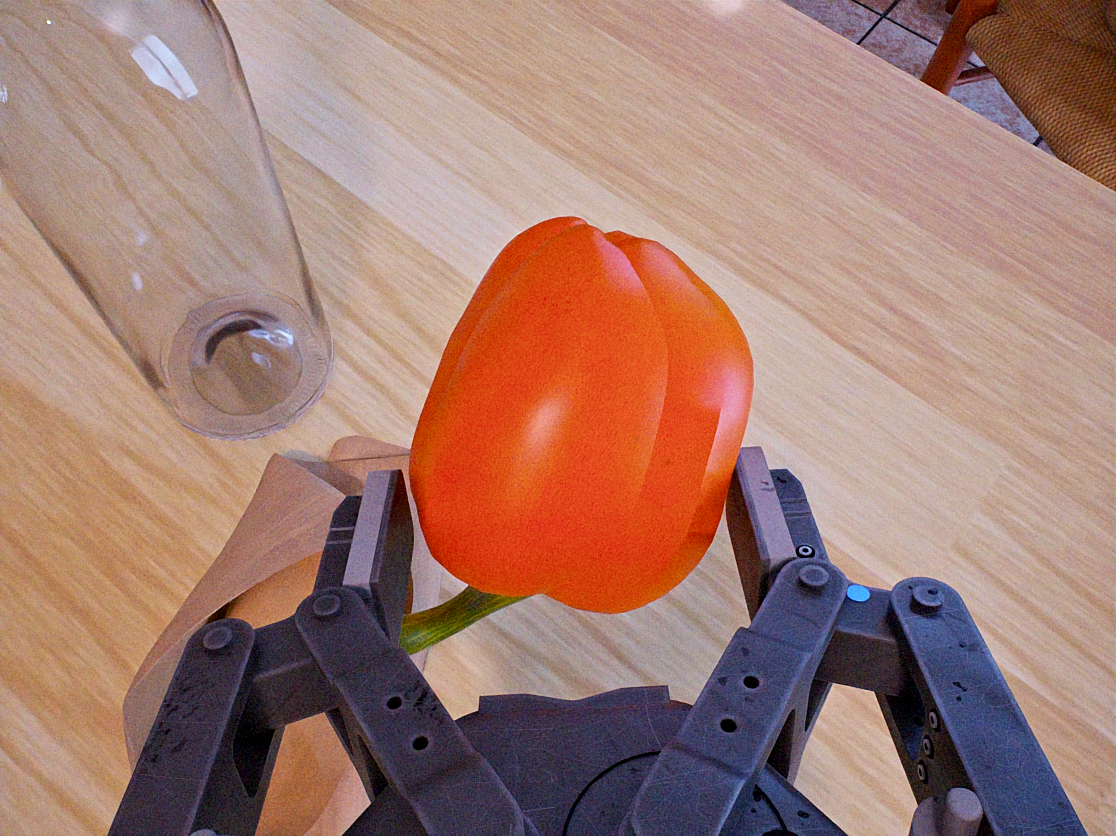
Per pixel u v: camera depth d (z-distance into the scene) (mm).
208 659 166
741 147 435
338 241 404
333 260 400
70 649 327
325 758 298
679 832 126
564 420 182
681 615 341
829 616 165
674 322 190
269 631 177
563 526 185
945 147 440
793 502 197
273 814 291
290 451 362
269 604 321
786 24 470
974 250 416
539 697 157
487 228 410
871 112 448
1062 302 406
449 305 393
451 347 210
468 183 420
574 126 437
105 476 355
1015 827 132
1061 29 1023
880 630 168
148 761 150
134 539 345
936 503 364
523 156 428
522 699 157
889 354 391
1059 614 347
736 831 135
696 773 133
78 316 383
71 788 309
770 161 433
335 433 366
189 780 146
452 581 343
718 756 138
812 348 391
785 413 378
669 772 133
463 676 329
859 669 172
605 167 427
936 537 358
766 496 193
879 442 374
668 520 191
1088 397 386
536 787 143
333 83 442
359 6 464
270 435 365
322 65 446
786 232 416
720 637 338
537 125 436
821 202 424
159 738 153
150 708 299
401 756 141
